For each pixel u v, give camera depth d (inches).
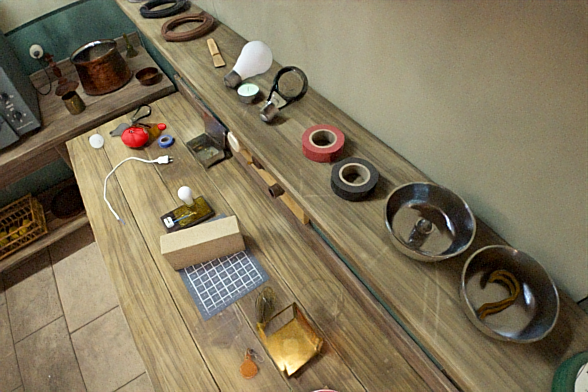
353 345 32.47
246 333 33.56
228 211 43.18
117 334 65.93
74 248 79.10
